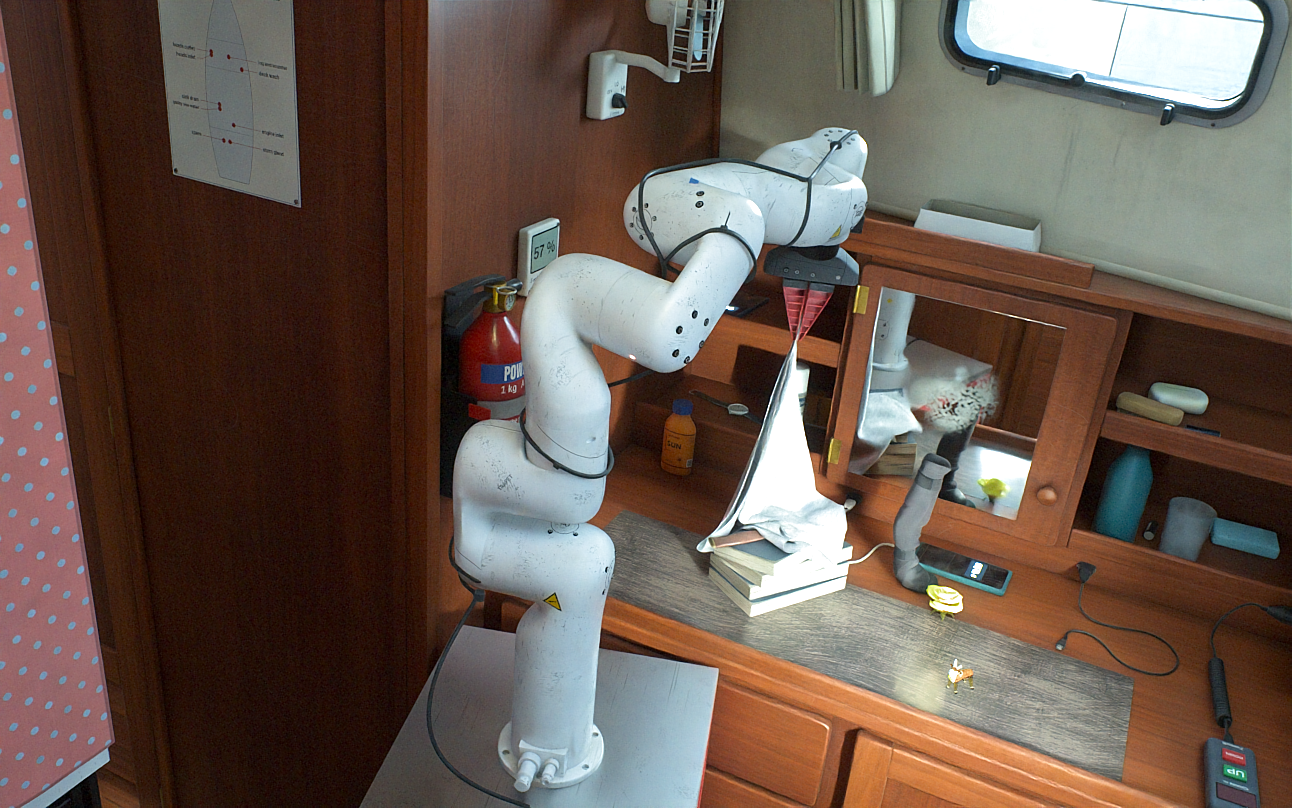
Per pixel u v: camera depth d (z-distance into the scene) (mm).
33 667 1017
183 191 1409
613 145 1668
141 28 1343
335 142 1273
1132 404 1678
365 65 1217
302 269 1365
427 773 1255
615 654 1481
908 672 1498
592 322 1051
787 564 1558
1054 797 1336
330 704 1648
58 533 1002
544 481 1096
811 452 1891
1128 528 1739
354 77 1229
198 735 1837
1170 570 1685
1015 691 1481
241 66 1293
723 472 1974
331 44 1227
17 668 1001
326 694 1644
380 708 1599
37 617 1006
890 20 1604
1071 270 1579
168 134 1385
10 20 1440
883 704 1403
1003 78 1622
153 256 1476
